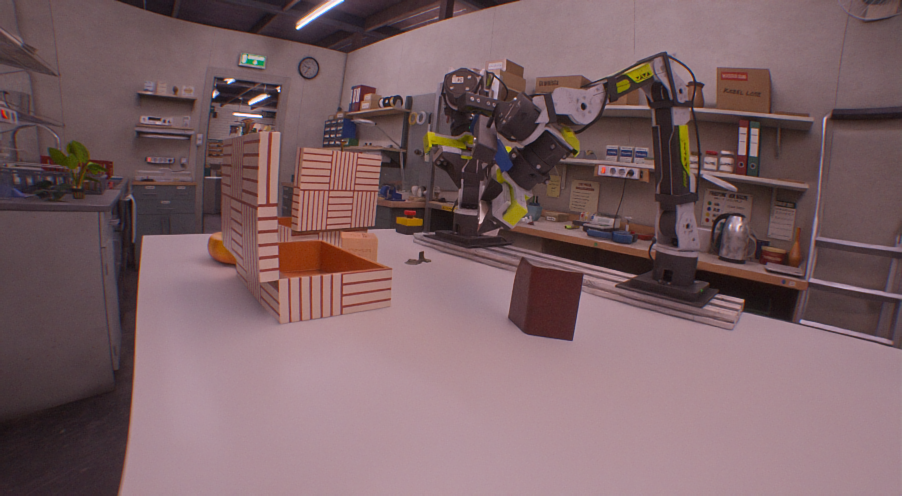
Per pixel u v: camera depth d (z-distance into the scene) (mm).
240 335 434
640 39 2284
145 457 206
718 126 2003
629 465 278
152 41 2951
